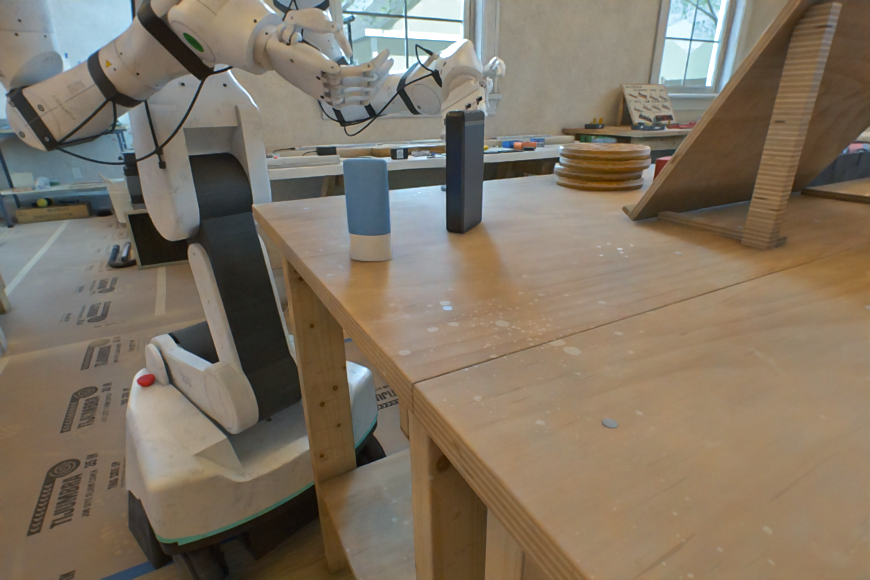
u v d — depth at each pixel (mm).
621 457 222
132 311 2521
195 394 1084
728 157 626
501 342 331
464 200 586
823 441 231
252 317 963
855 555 173
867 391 270
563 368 297
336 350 900
